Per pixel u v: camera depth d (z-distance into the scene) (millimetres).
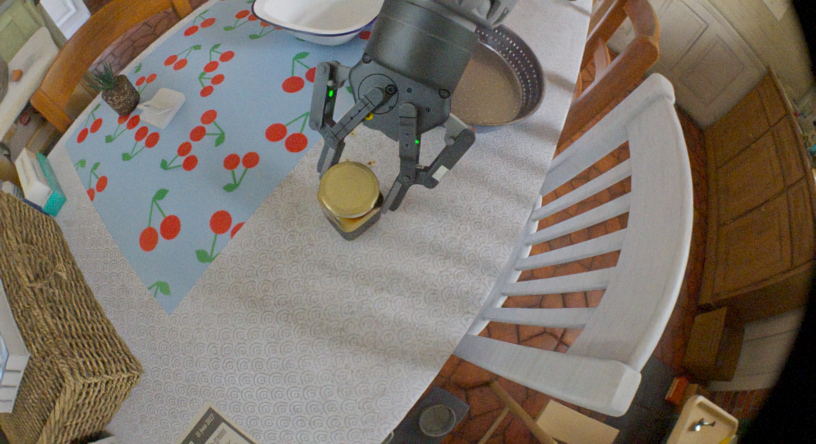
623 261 201
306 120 386
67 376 135
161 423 220
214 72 431
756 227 579
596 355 147
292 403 245
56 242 277
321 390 252
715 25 817
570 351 177
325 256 313
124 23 454
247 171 356
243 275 303
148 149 373
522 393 821
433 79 189
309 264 310
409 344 272
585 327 187
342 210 248
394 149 367
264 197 341
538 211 458
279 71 425
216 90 414
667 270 139
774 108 518
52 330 160
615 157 1239
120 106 378
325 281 302
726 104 1050
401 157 235
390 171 355
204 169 357
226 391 247
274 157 363
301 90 408
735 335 588
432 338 273
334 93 255
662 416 621
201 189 346
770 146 555
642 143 239
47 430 100
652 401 682
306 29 379
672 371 724
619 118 278
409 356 266
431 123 222
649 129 230
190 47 463
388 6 182
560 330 914
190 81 425
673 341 797
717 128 1148
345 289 298
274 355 268
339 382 256
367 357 267
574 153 372
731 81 922
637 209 217
